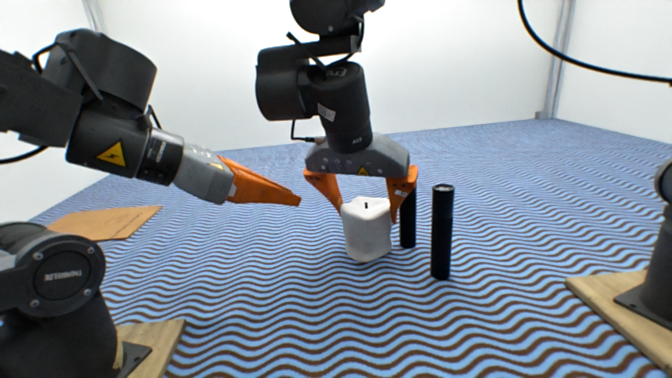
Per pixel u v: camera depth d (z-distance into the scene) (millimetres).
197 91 1143
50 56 281
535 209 580
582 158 796
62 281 259
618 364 299
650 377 285
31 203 760
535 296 385
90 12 1023
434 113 1212
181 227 641
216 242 573
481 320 358
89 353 291
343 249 515
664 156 760
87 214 736
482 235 517
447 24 1106
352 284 434
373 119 1208
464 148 964
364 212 472
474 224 550
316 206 676
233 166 390
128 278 495
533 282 407
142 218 690
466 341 334
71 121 267
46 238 249
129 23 1059
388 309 385
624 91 940
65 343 276
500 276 422
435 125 1228
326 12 298
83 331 285
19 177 738
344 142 367
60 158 857
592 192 622
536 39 287
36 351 259
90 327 290
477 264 450
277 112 355
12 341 254
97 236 629
